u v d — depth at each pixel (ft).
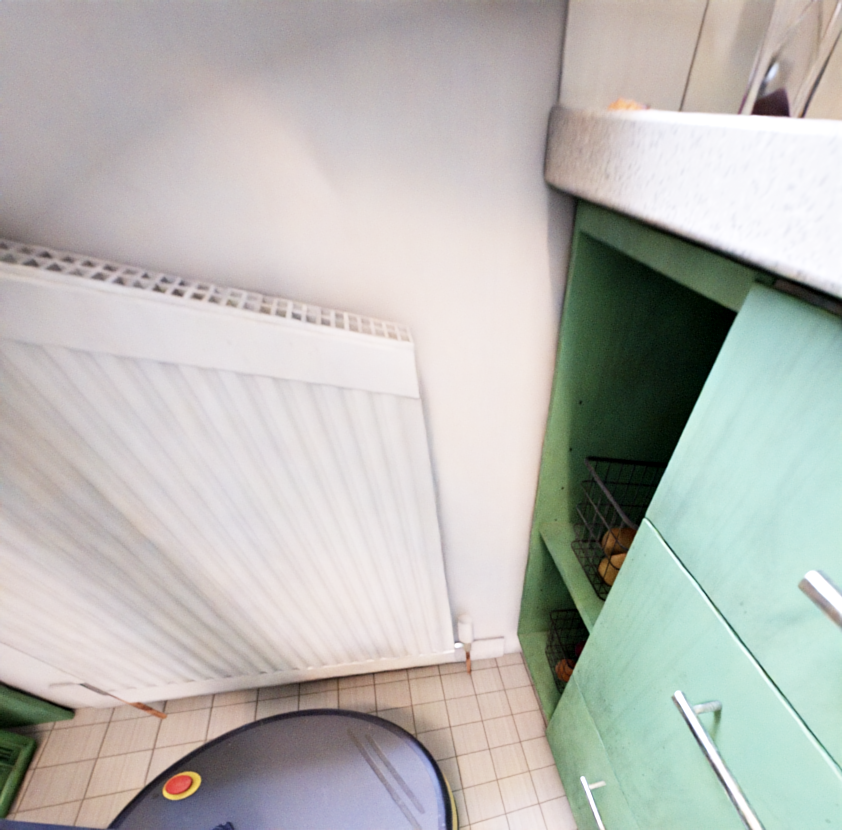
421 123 0.948
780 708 0.726
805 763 0.697
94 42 0.753
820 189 0.456
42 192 0.873
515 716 3.173
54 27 0.731
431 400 1.498
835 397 0.533
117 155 0.862
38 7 0.712
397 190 1.026
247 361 1.038
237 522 1.428
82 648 1.715
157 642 1.820
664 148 0.662
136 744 2.368
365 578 1.875
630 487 2.113
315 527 1.545
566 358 1.441
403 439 1.346
